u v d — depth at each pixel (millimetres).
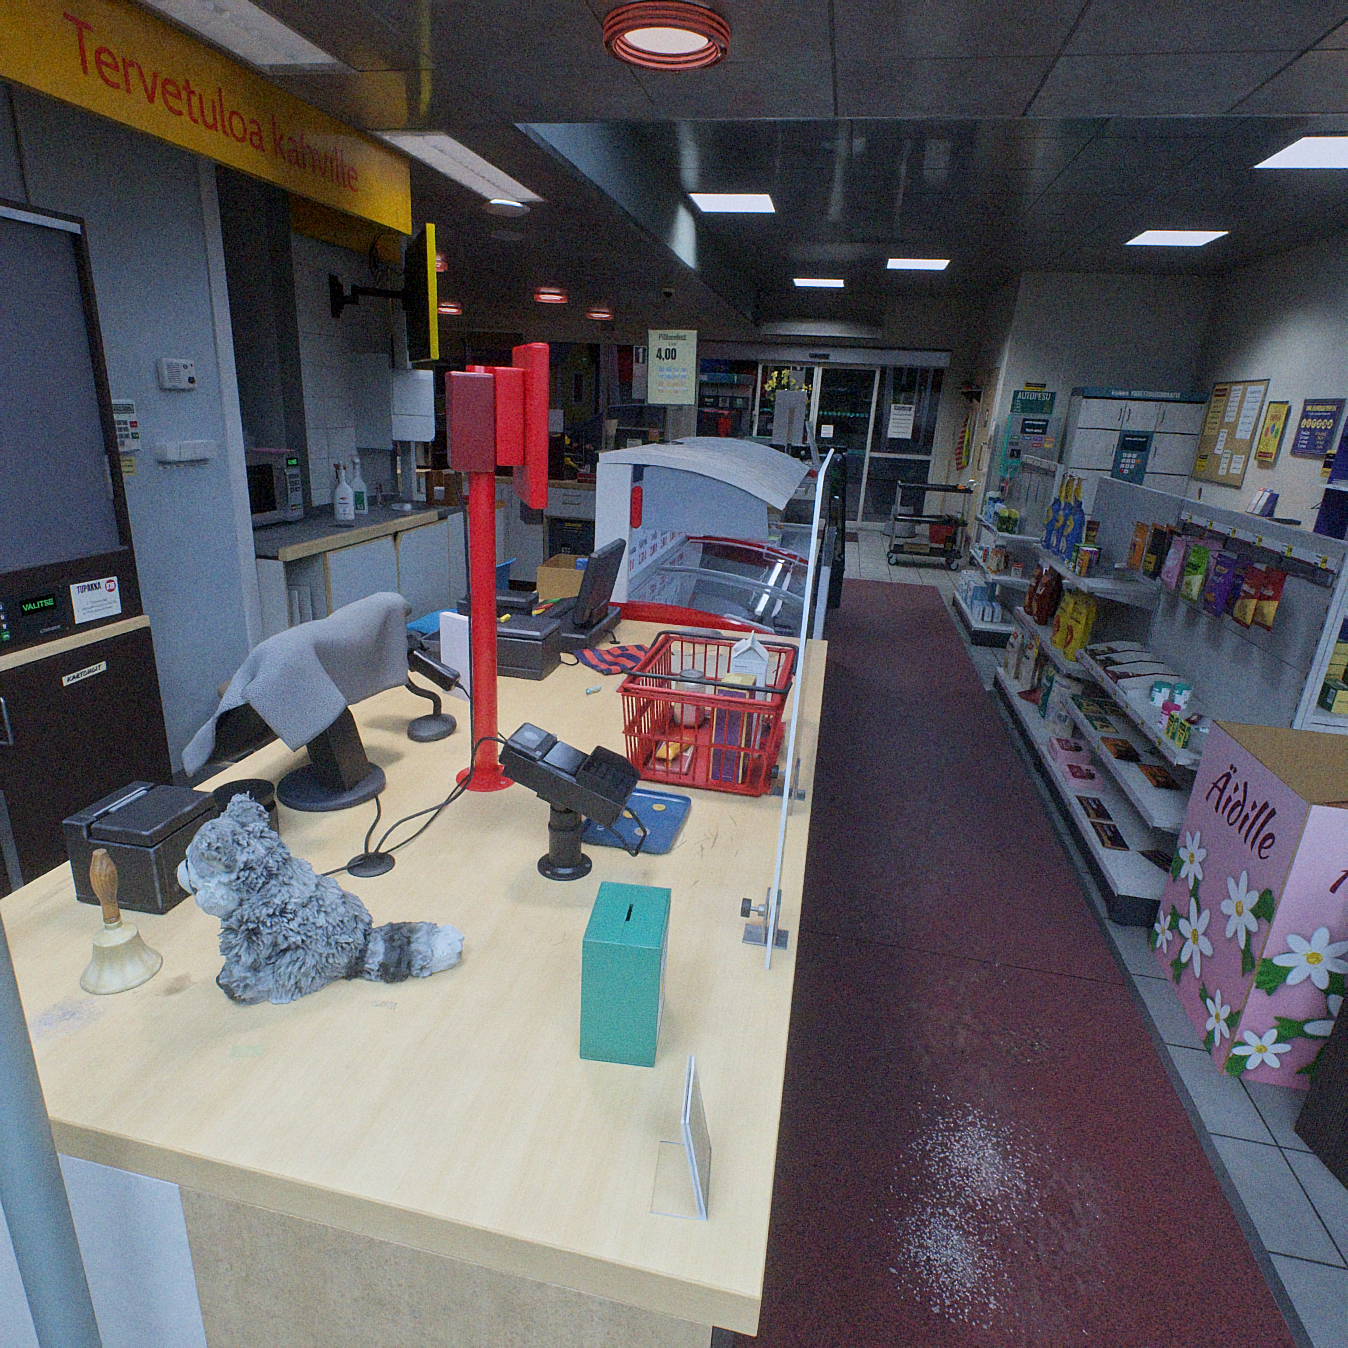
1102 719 3476
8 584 2058
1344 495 5393
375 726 1713
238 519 3317
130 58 2265
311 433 4202
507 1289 719
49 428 2144
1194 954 2375
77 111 2472
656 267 6335
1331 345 5903
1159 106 2583
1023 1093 2071
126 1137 770
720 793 1502
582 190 4051
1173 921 2530
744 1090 857
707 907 1163
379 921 1094
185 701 3168
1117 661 3422
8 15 1941
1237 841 2214
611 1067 877
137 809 1096
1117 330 8248
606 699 1934
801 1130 1931
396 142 3440
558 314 10628
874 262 8202
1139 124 4018
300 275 3982
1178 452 8017
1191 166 4625
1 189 2284
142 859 1054
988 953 2602
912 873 3028
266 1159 753
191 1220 785
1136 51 2209
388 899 1142
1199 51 2189
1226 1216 1777
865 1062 2142
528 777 1158
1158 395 7911
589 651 2213
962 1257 1660
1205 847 2385
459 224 5068
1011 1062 2168
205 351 3064
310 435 4196
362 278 4475
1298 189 4954
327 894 974
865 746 4143
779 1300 1562
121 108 2256
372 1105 816
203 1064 853
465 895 1160
